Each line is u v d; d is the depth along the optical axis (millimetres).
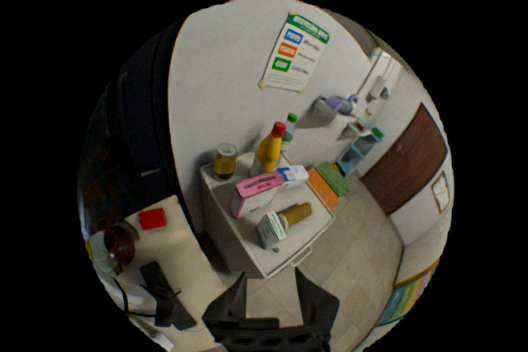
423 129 964
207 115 349
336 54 348
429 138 903
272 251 385
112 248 169
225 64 246
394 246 1705
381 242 1644
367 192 2210
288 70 351
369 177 2172
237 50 224
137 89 164
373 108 1267
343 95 665
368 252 1463
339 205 1753
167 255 295
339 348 575
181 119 303
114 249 175
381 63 476
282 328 67
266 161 402
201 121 353
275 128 339
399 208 1772
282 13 136
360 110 1046
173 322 179
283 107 509
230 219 402
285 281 1043
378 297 1072
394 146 1581
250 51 242
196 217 794
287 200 503
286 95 459
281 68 334
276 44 245
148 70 146
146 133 278
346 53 351
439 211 906
